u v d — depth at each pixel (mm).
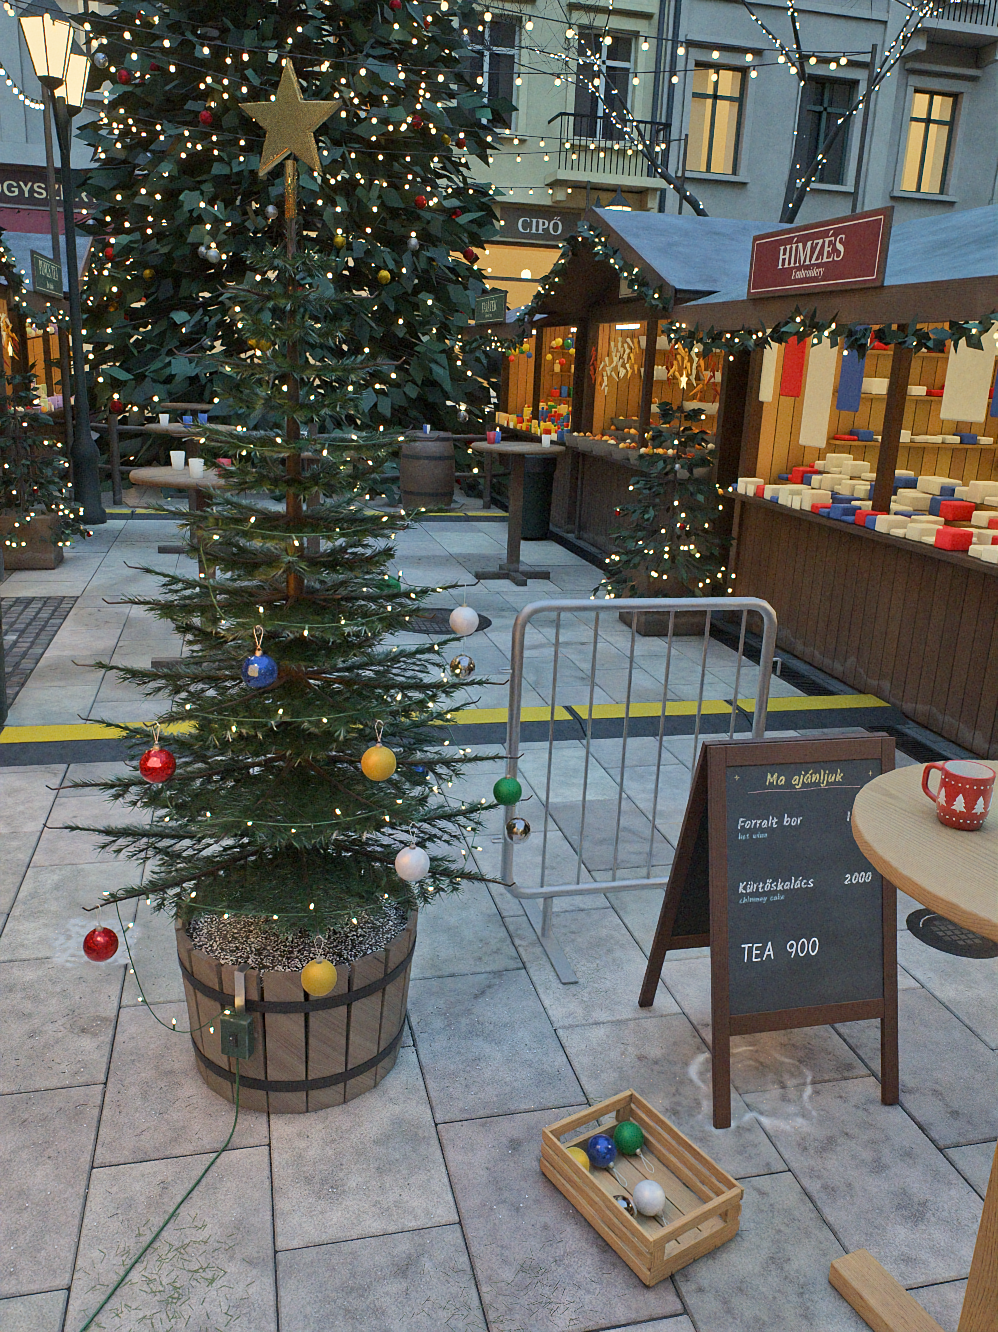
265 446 2177
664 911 2764
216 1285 2019
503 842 3143
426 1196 2256
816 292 5219
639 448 9080
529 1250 2130
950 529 5053
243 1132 2417
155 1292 1996
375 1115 2490
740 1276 2091
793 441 7245
